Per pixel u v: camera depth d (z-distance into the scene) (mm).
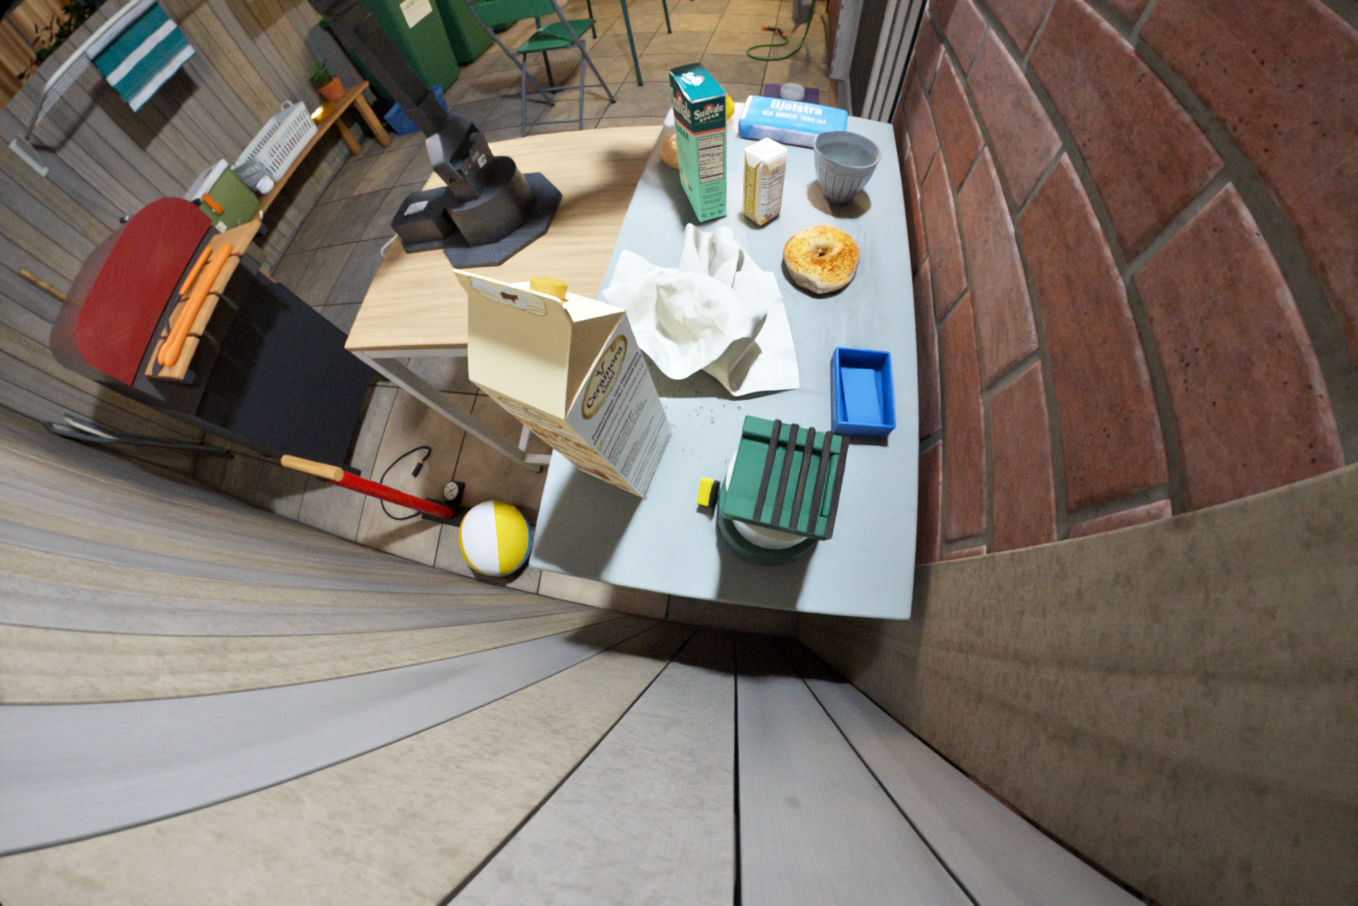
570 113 1825
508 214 531
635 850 147
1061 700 181
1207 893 56
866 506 417
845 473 426
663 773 235
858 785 240
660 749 274
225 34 667
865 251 504
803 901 122
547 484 422
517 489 1275
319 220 1710
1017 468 275
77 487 219
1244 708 78
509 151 635
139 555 198
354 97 1457
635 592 1196
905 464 429
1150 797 103
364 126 1893
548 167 615
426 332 525
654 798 200
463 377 1385
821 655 810
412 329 527
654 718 341
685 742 296
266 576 374
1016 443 279
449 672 325
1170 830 86
